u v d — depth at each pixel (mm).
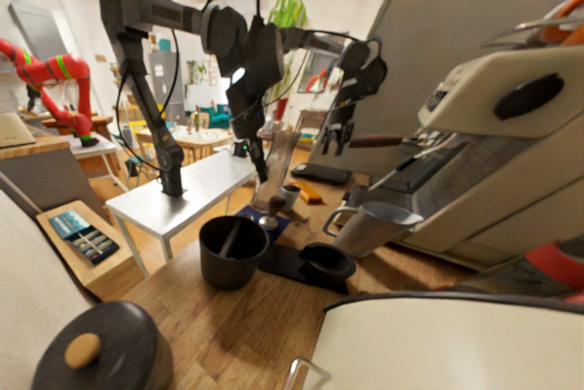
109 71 3633
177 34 4252
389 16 470
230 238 262
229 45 270
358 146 403
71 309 582
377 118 586
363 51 461
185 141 1916
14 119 1091
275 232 422
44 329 349
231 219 306
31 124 2846
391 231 289
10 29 2548
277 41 248
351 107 534
